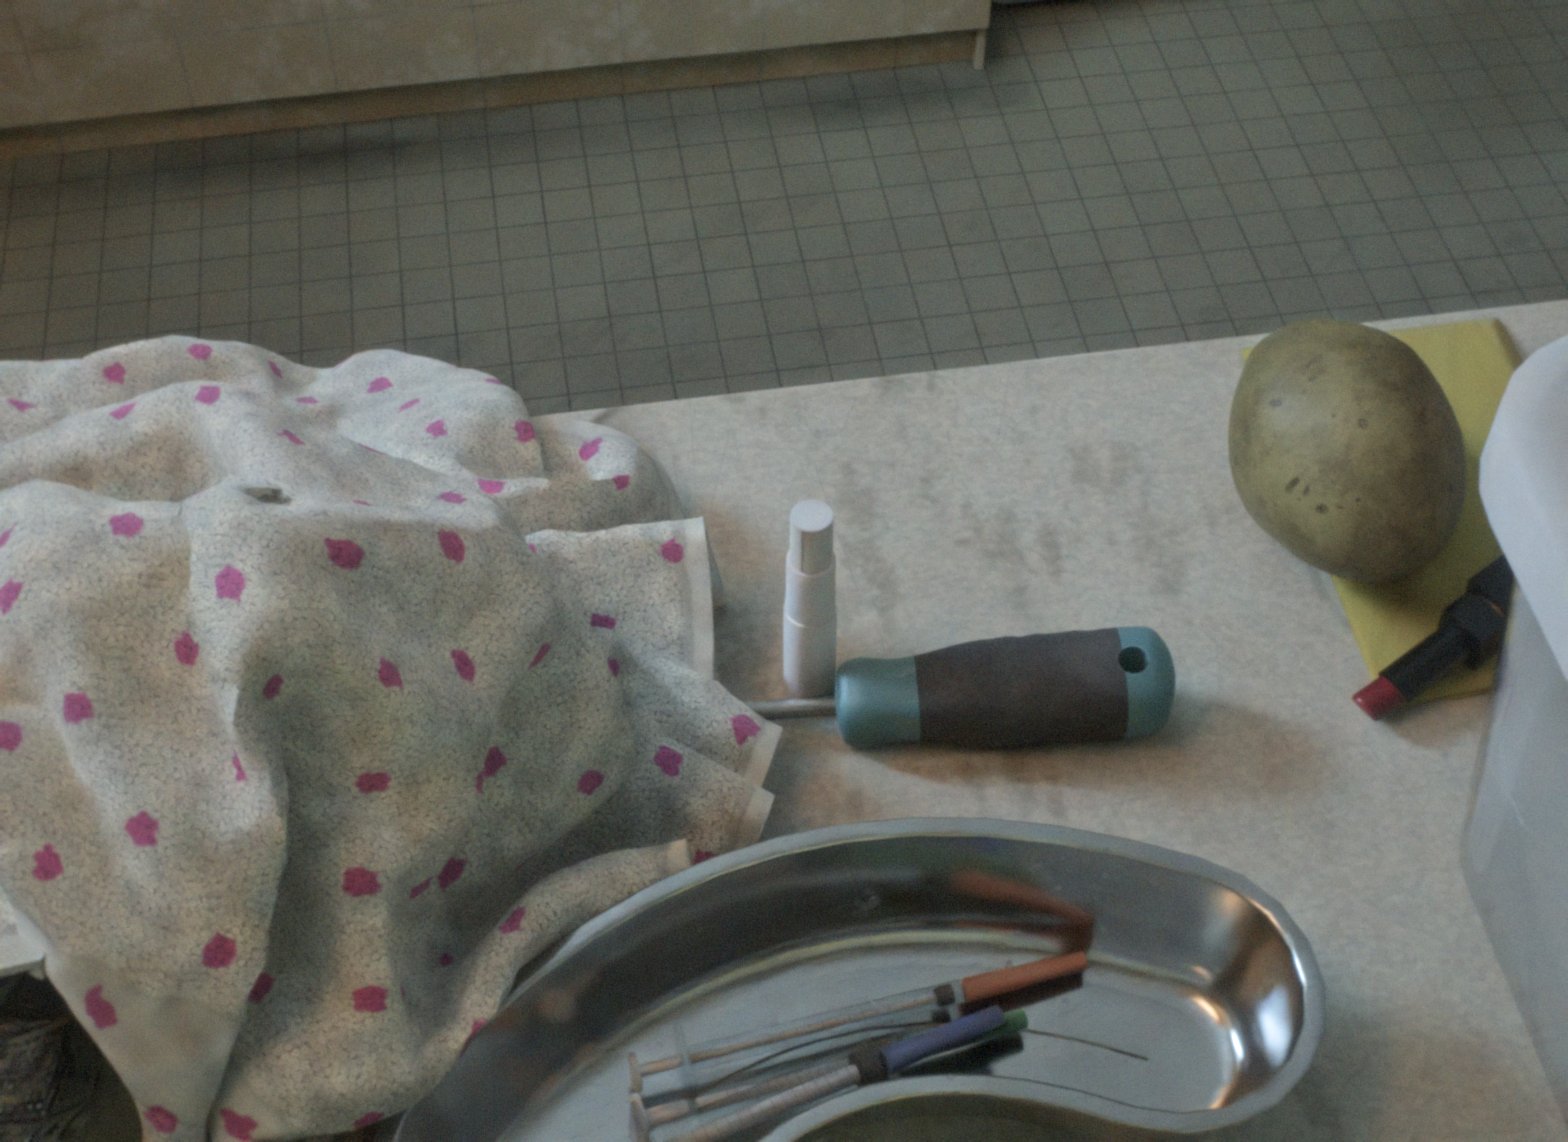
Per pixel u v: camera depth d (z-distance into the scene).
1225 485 0.719
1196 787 0.640
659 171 2.229
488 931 0.588
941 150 2.251
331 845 0.509
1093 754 0.648
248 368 0.715
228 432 0.562
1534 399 0.506
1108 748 0.650
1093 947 0.599
